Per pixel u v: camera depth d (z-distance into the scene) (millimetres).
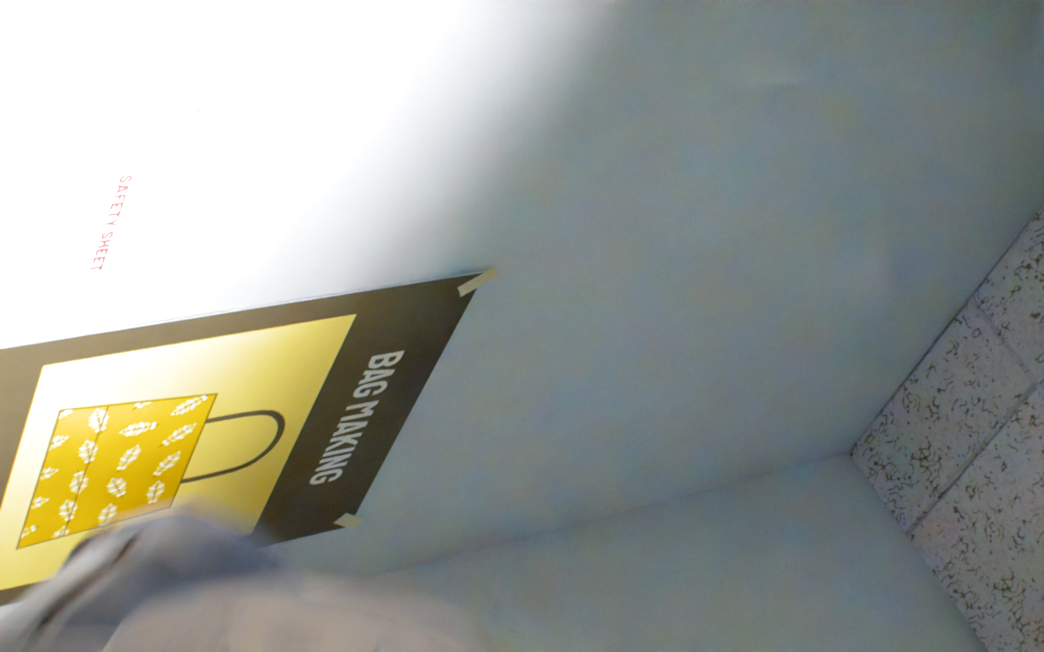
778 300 2083
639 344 1998
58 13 1206
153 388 1601
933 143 1972
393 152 1513
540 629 2164
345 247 1585
